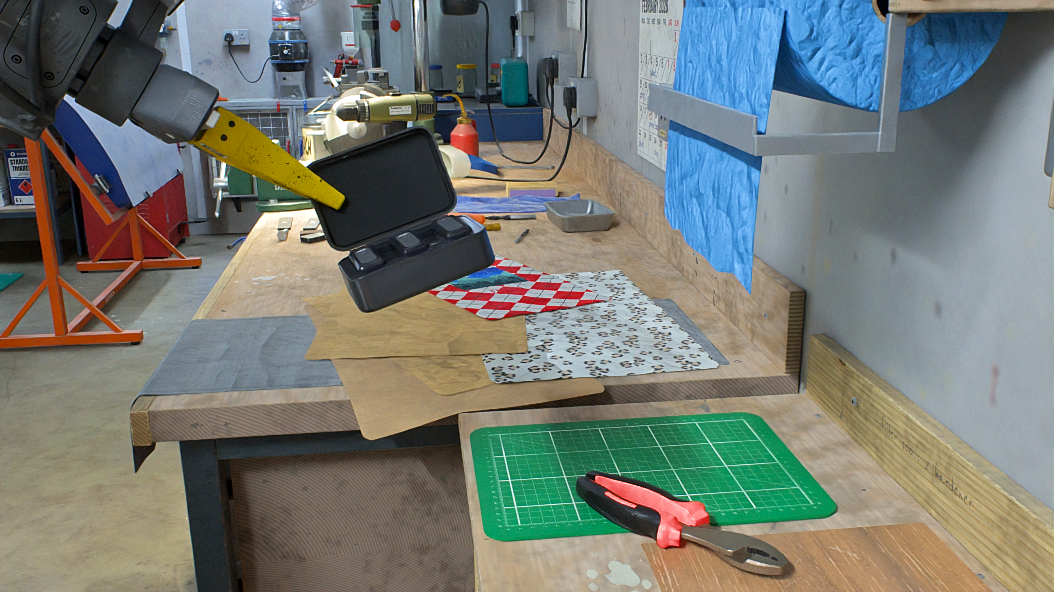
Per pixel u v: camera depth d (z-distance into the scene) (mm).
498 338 1261
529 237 1836
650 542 794
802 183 1121
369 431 1037
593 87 2309
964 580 732
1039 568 685
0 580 2387
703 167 788
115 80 588
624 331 1296
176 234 5627
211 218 5994
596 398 1126
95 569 2429
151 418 1069
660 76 1710
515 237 1837
